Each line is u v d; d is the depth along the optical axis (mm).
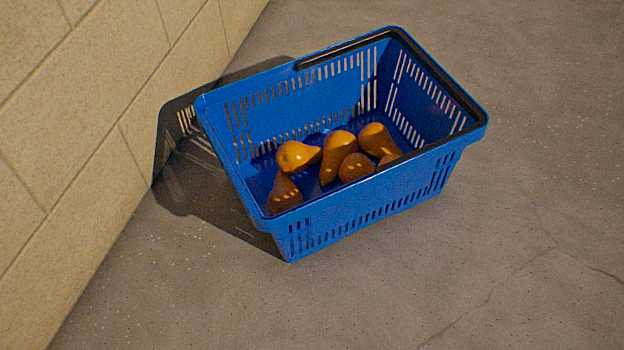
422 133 1097
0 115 727
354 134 1182
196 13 1147
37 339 916
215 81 1311
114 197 1028
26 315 875
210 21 1213
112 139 977
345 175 1058
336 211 935
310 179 1116
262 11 1476
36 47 757
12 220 795
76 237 948
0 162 747
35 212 836
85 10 830
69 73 831
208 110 1003
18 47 728
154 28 1015
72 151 882
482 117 929
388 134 1107
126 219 1086
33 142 796
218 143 949
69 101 847
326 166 1090
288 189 1023
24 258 838
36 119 790
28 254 844
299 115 1119
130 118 1013
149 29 1001
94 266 1021
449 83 981
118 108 971
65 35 804
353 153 1074
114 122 970
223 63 1328
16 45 724
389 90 1159
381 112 1215
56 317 950
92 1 840
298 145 1054
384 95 1182
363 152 1151
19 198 797
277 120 1100
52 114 819
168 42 1072
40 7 746
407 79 1087
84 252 981
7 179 766
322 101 1121
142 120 1053
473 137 922
